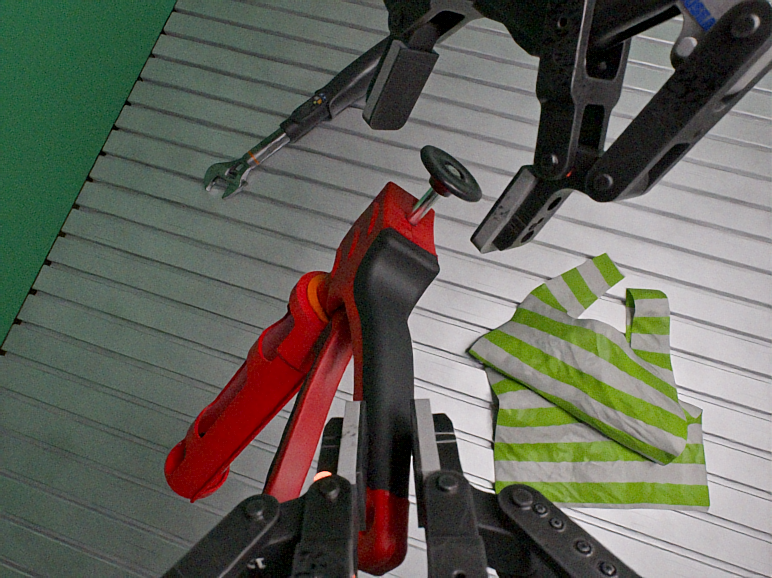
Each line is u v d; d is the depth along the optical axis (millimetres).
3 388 694
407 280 255
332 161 740
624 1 135
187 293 701
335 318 285
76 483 644
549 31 145
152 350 683
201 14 826
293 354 315
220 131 765
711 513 592
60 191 718
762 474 599
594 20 142
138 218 735
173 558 614
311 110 720
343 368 275
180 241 723
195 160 754
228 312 690
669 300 659
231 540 118
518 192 170
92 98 725
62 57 660
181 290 703
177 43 811
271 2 821
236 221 734
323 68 784
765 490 595
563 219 706
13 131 624
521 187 169
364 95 766
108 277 714
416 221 280
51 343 694
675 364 638
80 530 629
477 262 700
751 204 690
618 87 163
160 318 694
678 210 690
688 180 700
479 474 618
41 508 639
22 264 692
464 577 103
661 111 132
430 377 652
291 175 746
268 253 709
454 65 770
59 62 657
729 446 620
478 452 625
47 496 642
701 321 652
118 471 656
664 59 751
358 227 301
